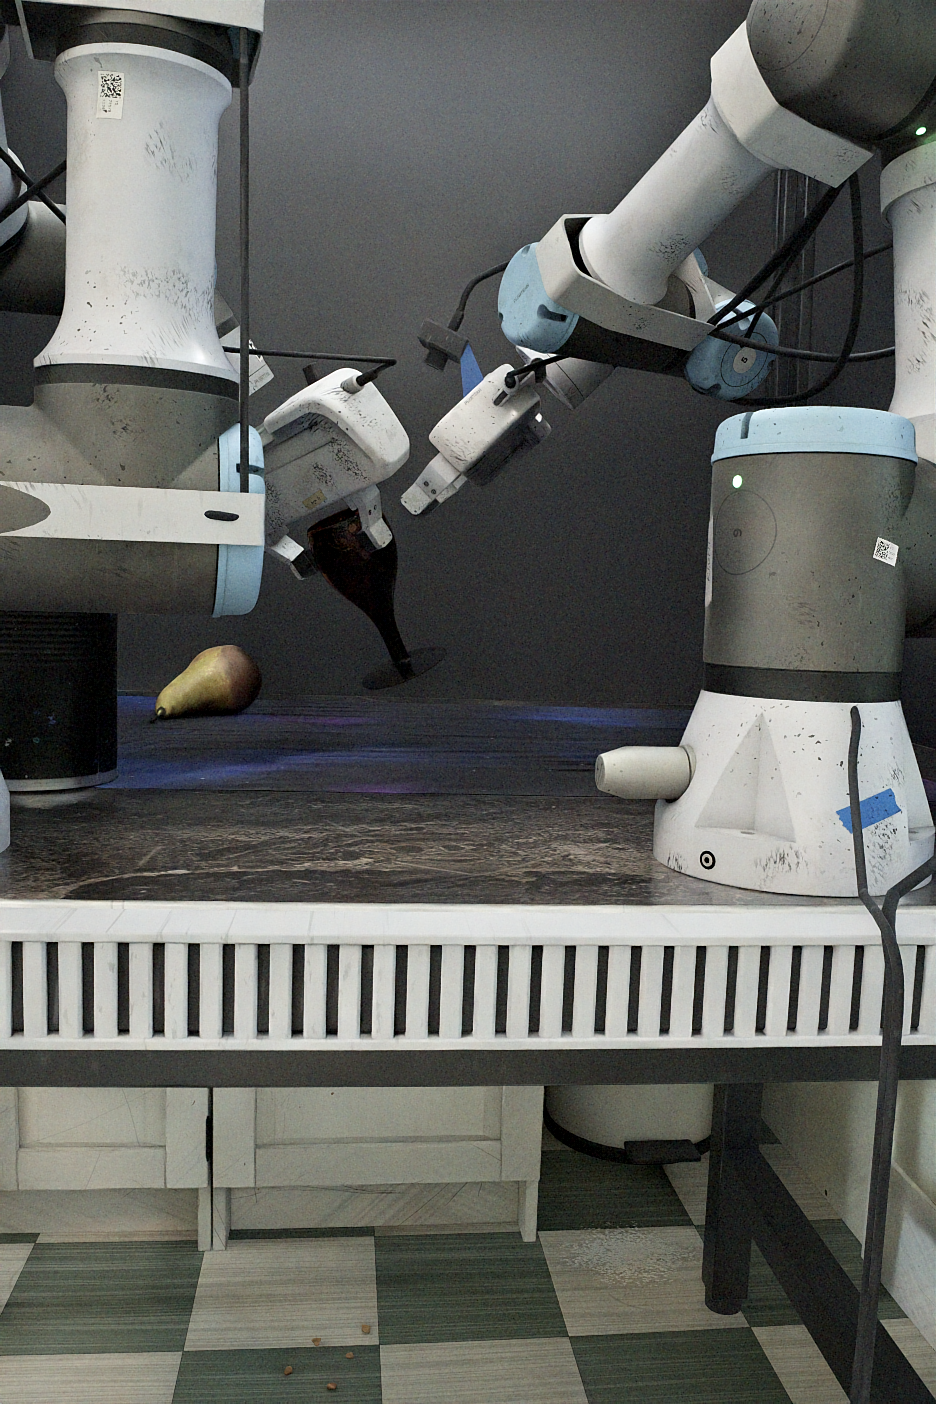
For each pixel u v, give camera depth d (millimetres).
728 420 495
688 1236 1550
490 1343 1309
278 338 1267
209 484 470
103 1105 1424
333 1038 404
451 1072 450
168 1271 1426
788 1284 1130
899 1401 915
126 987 397
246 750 828
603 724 1092
